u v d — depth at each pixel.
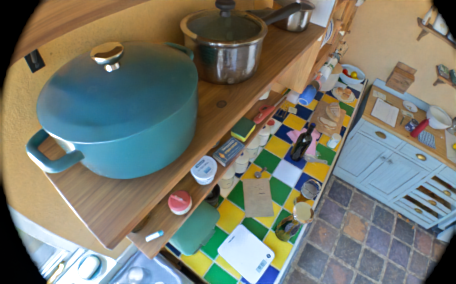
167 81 0.258
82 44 0.314
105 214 0.258
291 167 1.233
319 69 1.214
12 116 0.262
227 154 0.739
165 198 0.642
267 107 0.942
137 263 0.810
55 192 0.396
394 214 2.013
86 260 0.694
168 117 0.235
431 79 1.572
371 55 1.777
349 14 1.183
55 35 0.096
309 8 0.657
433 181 1.582
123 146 0.223
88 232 0.544
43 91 0.243
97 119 0.214
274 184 1.154
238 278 0.855
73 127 0.208
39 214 0.378
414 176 1.676
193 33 0.376
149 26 0.407
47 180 0.368
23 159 0.307
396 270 1.656
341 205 2.050
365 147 1.825
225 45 0.365
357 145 1.865
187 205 0.599
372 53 1.761
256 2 0.698
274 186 1.146
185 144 0.311
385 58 1.718
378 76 1.852
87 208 0.260
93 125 0.211
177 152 0.301
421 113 1.720
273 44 0.580
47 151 0.307
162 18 0.423
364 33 1.698
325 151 1.329
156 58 0.281
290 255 0.928
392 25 1.525
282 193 1.124
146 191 0.284
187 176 0.695
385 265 1.690
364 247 1.793
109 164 0.242
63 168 0.206
